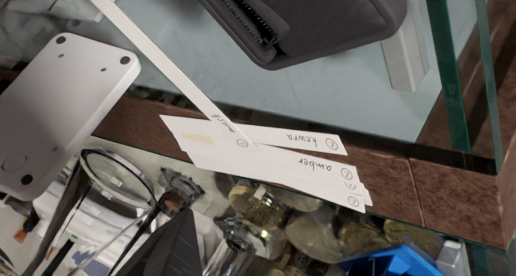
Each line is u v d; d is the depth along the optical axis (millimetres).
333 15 312
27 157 426
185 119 498
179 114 502
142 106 523
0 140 440
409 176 410
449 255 493
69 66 469
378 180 430
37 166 420
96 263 759
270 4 328
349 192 456
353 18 307
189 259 137
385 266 503
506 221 401
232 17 360
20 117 449
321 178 461
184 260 135
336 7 307
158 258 135
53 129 436
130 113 543
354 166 432
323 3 309
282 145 455
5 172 422
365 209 466
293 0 317
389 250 481
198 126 496
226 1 358
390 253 482
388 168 415
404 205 437
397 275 479
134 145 586
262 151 476
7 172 422
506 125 388
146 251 147
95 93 448
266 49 364
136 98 520
